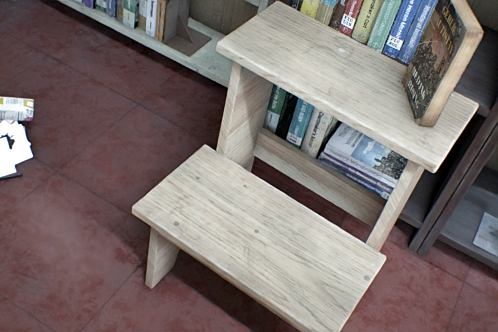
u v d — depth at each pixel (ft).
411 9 3.672
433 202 4.567
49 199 4.431
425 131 3.100
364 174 4.567
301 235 3.555
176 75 5.638
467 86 3.843
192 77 5.658
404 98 3.259
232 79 3.494
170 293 4.078
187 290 4.116
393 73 3.399
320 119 4.494
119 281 4.073
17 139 4.553
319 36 3.523
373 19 3.842
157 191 3.593
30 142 4.772
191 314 3.999
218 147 3.883
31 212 4.327
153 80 5.533
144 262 4.207
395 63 3.469
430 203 4.659
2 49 5.464
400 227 4.837
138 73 5.564
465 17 2.776
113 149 4.874
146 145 4.966
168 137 5.072
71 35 5.772
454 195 4.204
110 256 4.193
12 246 4.114
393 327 4.198
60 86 5.266
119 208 4.485
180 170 3.737
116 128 5.039
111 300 3.968
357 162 4.541
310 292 3.298
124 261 4.185
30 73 5.313
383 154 4.611
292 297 3.257
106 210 4.453
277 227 3.565
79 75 5.406
